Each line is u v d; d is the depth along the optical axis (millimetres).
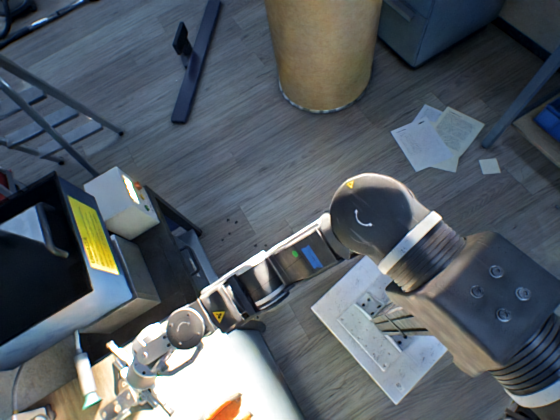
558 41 1720
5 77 2443
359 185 411
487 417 1285
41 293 903
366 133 1829
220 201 1803
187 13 2415
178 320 513
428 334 550
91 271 681
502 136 1707
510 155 1663
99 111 2180
